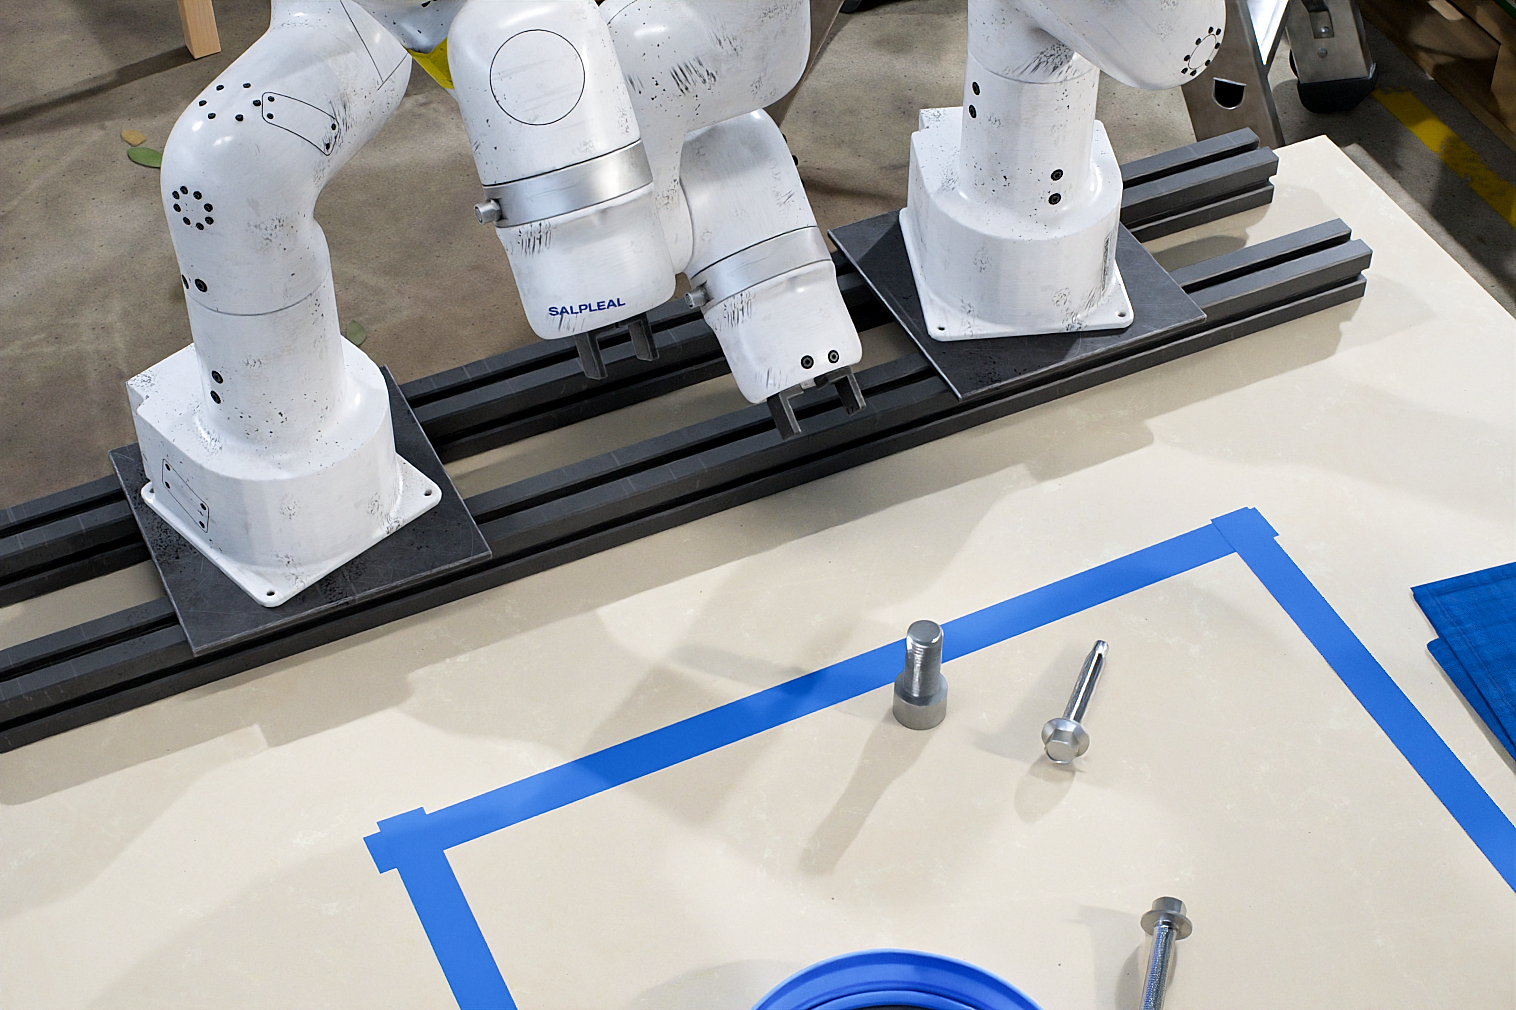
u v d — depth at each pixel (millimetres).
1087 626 1498
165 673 1451
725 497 1556
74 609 1508
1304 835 1389
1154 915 1325
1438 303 1704
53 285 2953
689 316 1637
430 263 2976
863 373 1593
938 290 1619
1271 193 1770
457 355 2863
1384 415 1626
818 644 1489
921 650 1404
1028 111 1517
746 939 1342
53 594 1517
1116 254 1665
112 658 1426
